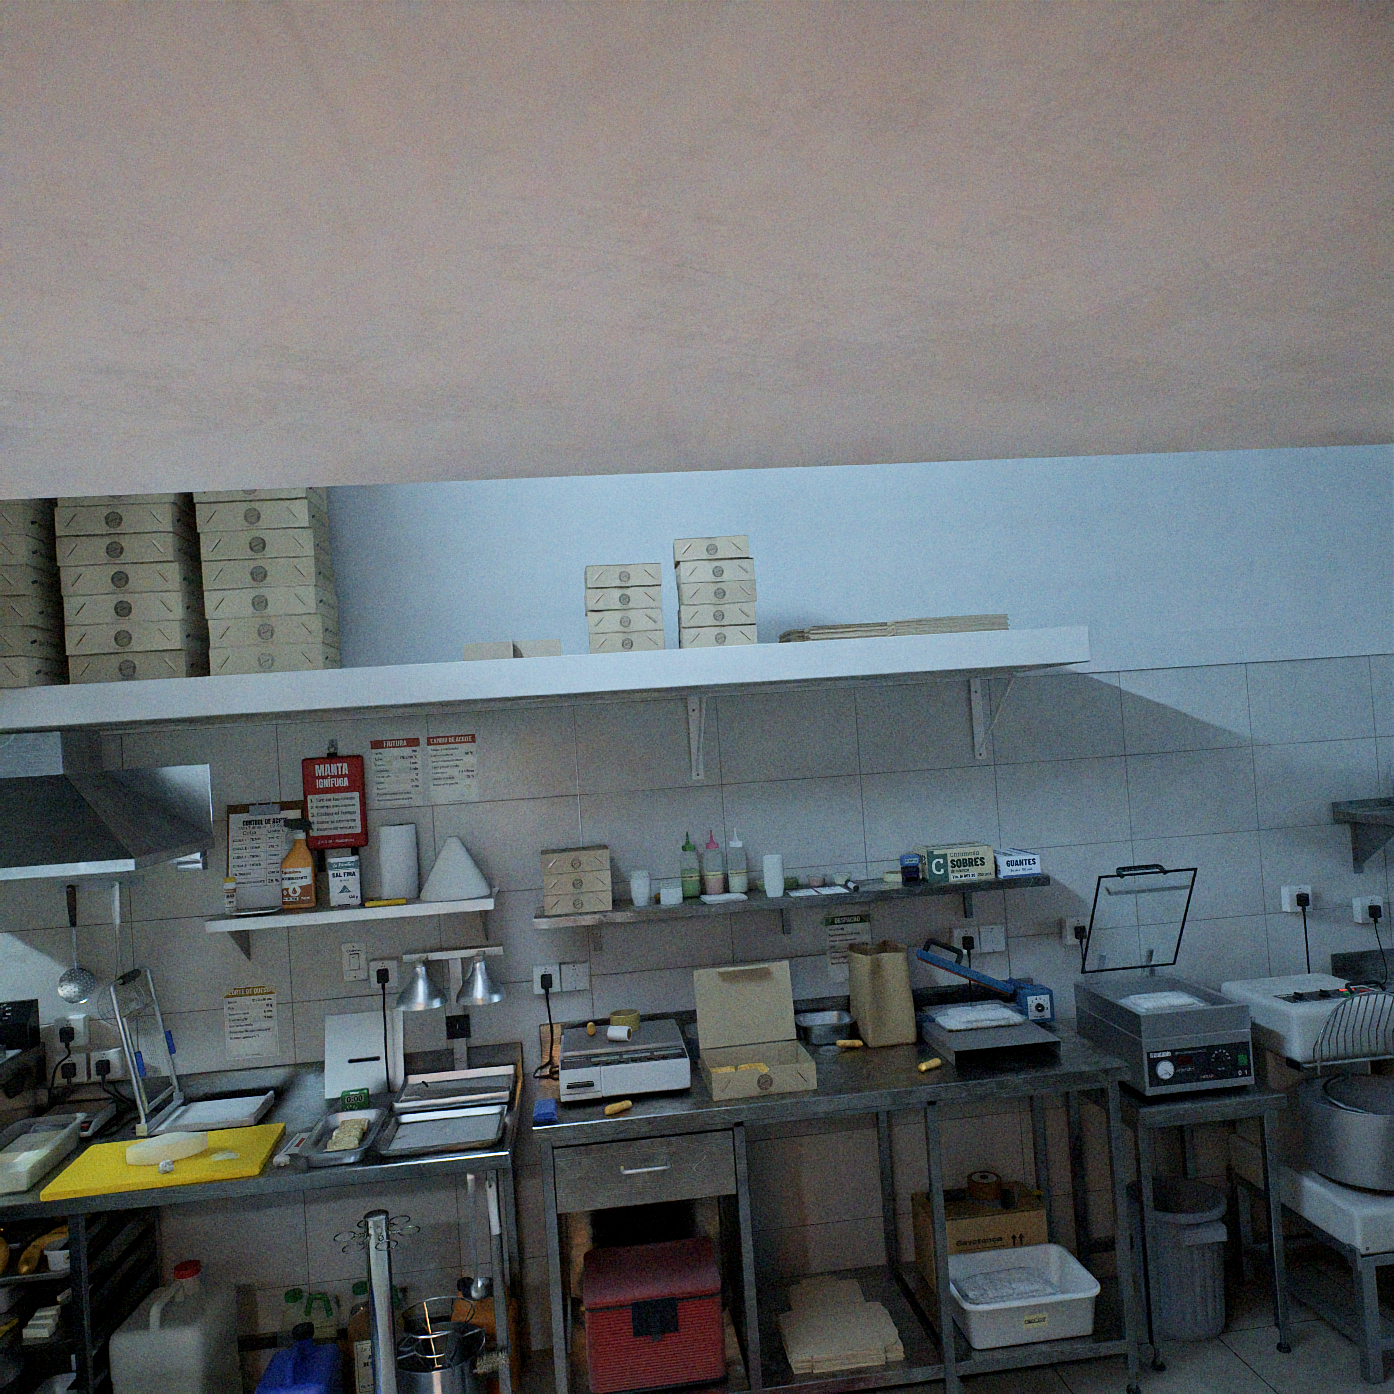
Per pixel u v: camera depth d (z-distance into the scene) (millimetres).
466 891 3186
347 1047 3319
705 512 3505
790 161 235
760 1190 3468
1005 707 3605
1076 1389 3001
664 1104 2872
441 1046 3374
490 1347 3154
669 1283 2925
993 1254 3235
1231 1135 3533
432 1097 3103
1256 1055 3399
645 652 2889
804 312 322
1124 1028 3202
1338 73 216
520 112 211
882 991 3292
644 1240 3381
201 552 2805
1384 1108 3282
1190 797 3666
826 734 3537
